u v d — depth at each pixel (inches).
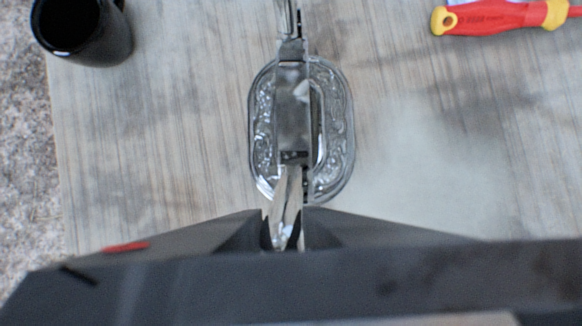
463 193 10.33
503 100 10.55
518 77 10.59
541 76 10.54
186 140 11.19
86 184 11.30
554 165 10.26
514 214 10.21
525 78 10.57
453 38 10.85
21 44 45.14
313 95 10.69
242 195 10.88
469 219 10.24
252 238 3.45
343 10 11.21
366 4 11.17
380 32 11.05
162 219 11.00
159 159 11.20
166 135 11.26
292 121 7.77
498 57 10.69
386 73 10.91
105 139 11.40
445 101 10.68
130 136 11.35
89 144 11.43
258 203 10.82
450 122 10.61
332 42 11.14
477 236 10.18
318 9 11.28
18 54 45.03
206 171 11.04
